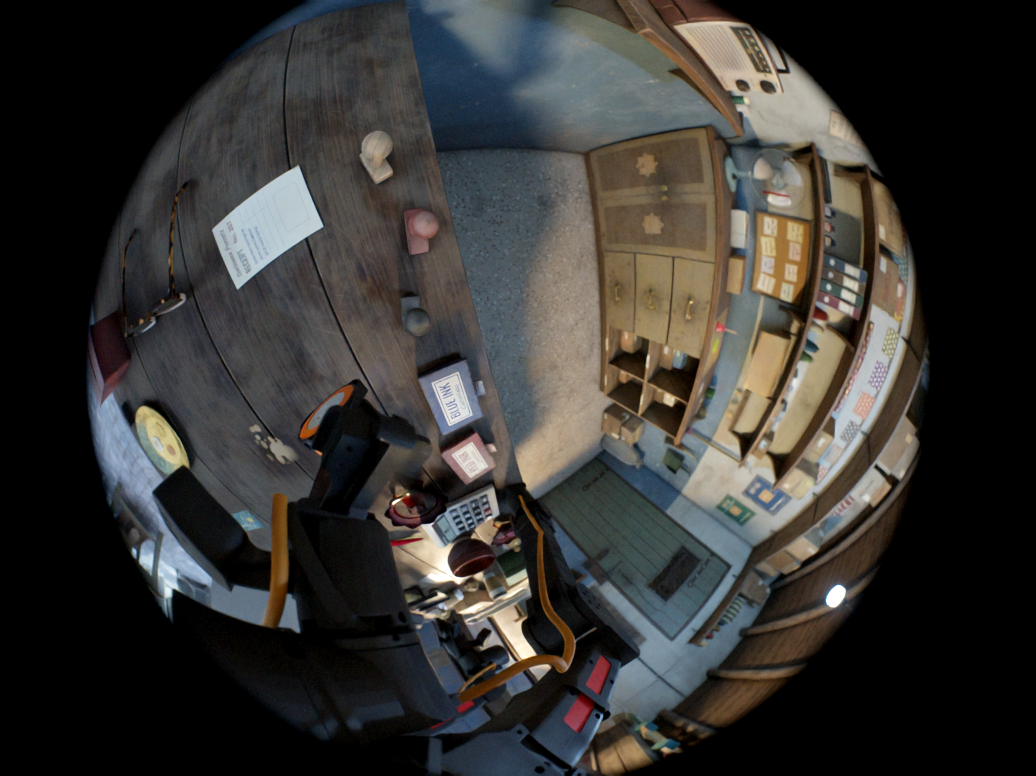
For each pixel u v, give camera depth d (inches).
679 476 75.26
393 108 6.03
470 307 12.24
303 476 10.38
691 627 32.63
